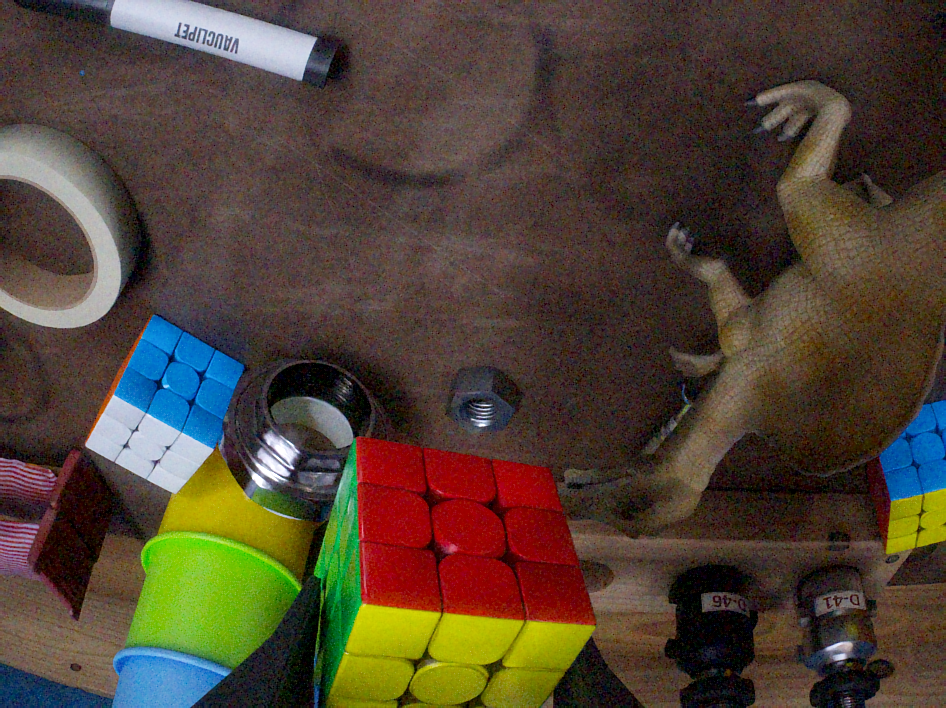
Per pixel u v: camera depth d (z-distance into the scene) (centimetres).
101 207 30.9
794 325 24.2
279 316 37.5
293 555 42.4
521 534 19.3
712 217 31.9
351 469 19.7
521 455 43.7
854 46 25.8
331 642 18.1
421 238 33.7
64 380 42.4
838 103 24.6
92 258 35.7
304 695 18.5
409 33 27.2
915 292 21.5
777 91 27.0
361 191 32.2
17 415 45.4
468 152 30.6
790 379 24.6
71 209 30.6
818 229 23.5
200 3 26.0
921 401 20.4
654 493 27.5
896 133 28.1
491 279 35.1
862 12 24.8
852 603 41.3
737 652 39.9
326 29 27.2
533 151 30.4
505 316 36.5
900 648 61.1
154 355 36.5
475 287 35.5
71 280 36.2
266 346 39.1
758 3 25.2
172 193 32.8
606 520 28.6
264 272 35.7
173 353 37.7
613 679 17.4
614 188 31.3
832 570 43.3
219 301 37.1
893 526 37.1
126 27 25.5
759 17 25.6
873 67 26.3
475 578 17.5
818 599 42.3
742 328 26.5
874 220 22.4
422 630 16.6
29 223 34.3
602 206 32.0
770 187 30.6
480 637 17.0
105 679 57.9
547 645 17.6
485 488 20.3
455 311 36.5
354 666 17.0
